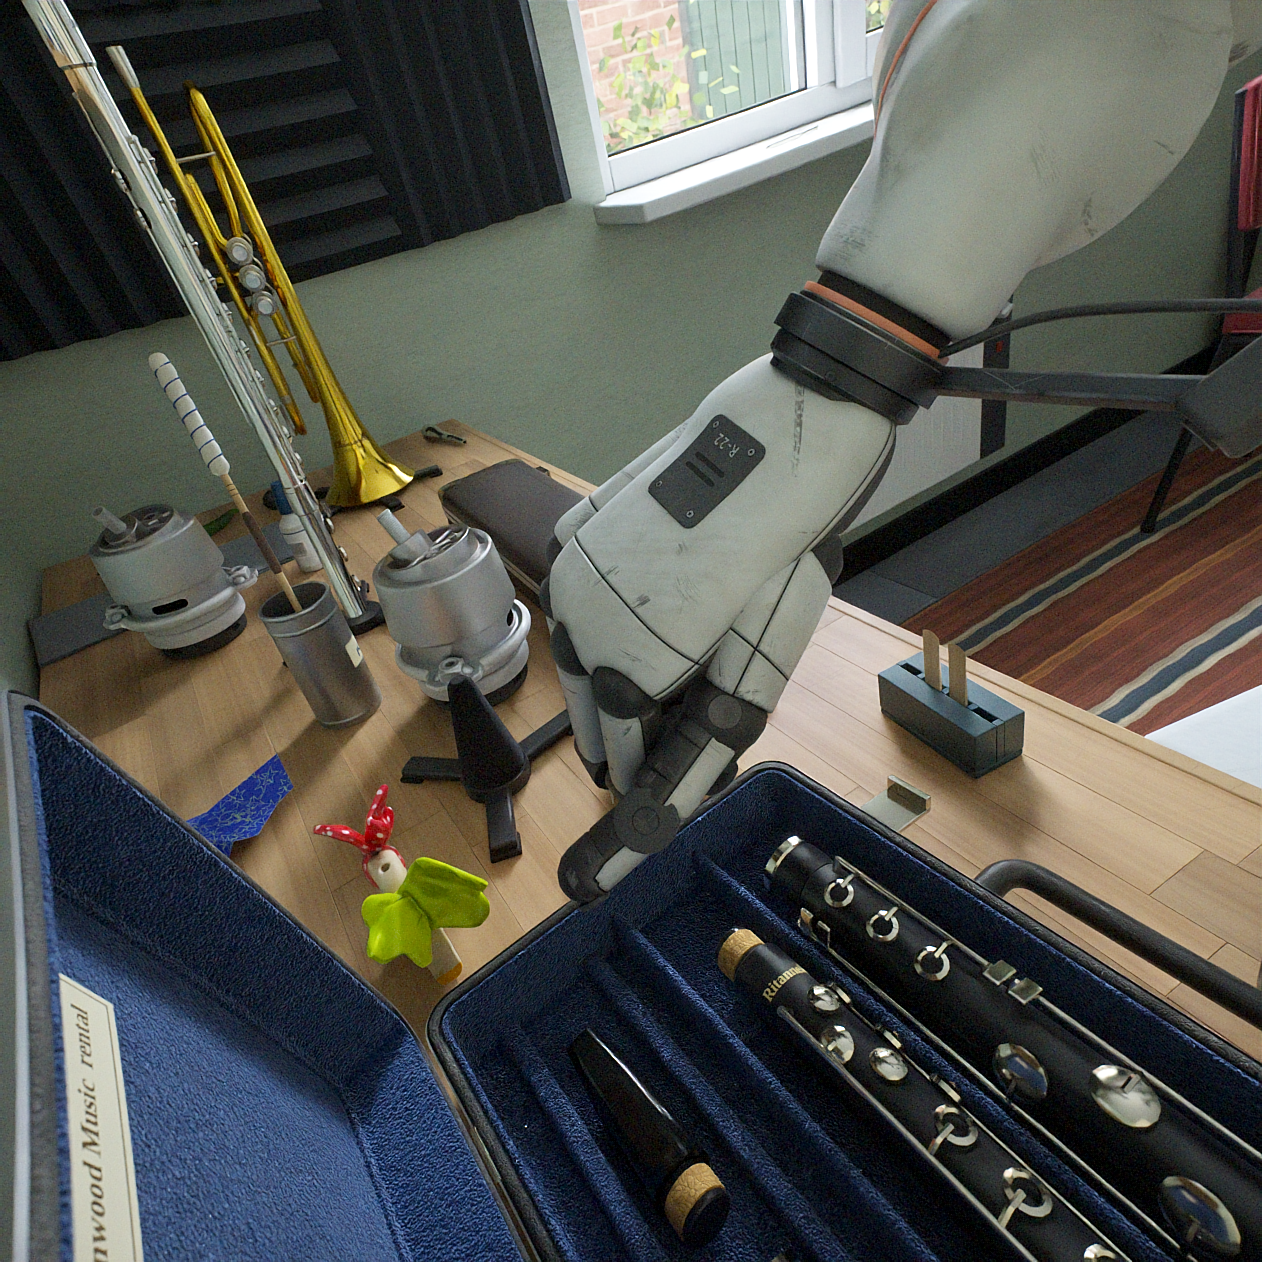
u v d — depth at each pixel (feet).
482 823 1.801
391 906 1.348
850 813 1.382
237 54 3.648
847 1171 1.014
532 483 2.901
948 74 0.813
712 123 5.135
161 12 3.485
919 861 1.279
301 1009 1.091
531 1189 1.025
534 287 4.653
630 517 1.039
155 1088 0.763
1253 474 6.813
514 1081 1.282
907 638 2.007
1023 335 6.911
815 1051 1.102
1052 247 0.935
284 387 3.415
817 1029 1.111
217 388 4.048
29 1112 0.409
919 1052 1.105
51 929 0.537
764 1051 1.233
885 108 0.882
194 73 3.570
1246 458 7.030
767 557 0.943
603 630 0.981
